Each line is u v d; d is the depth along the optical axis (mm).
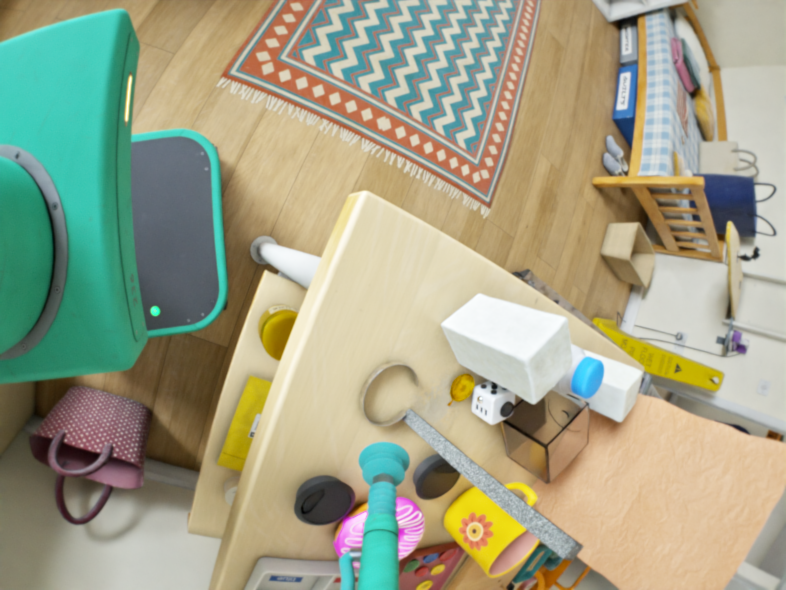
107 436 703
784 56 811
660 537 256
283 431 271
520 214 1483
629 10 1453
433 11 1117
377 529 142
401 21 1075
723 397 1297
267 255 801
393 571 119
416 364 314
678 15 1275
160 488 891
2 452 509
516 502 187
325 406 283
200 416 1050
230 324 1051
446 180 1282
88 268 195
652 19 1366
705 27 1272
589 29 1570
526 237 1522
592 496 373
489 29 1244
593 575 1083
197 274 750
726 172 1372
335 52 1010
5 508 391
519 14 1301
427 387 325
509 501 191
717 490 226
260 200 1024
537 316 256
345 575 120
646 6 1312
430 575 400
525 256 1539
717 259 1518
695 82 1302
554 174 1549
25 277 139
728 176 1212
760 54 1022
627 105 1649
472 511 350
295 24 927
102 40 159
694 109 1467
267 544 283
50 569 354
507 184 1423
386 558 124
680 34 1271
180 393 1010
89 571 434
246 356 775
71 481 659
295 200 1071
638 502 311
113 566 498
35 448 561
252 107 951
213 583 281
